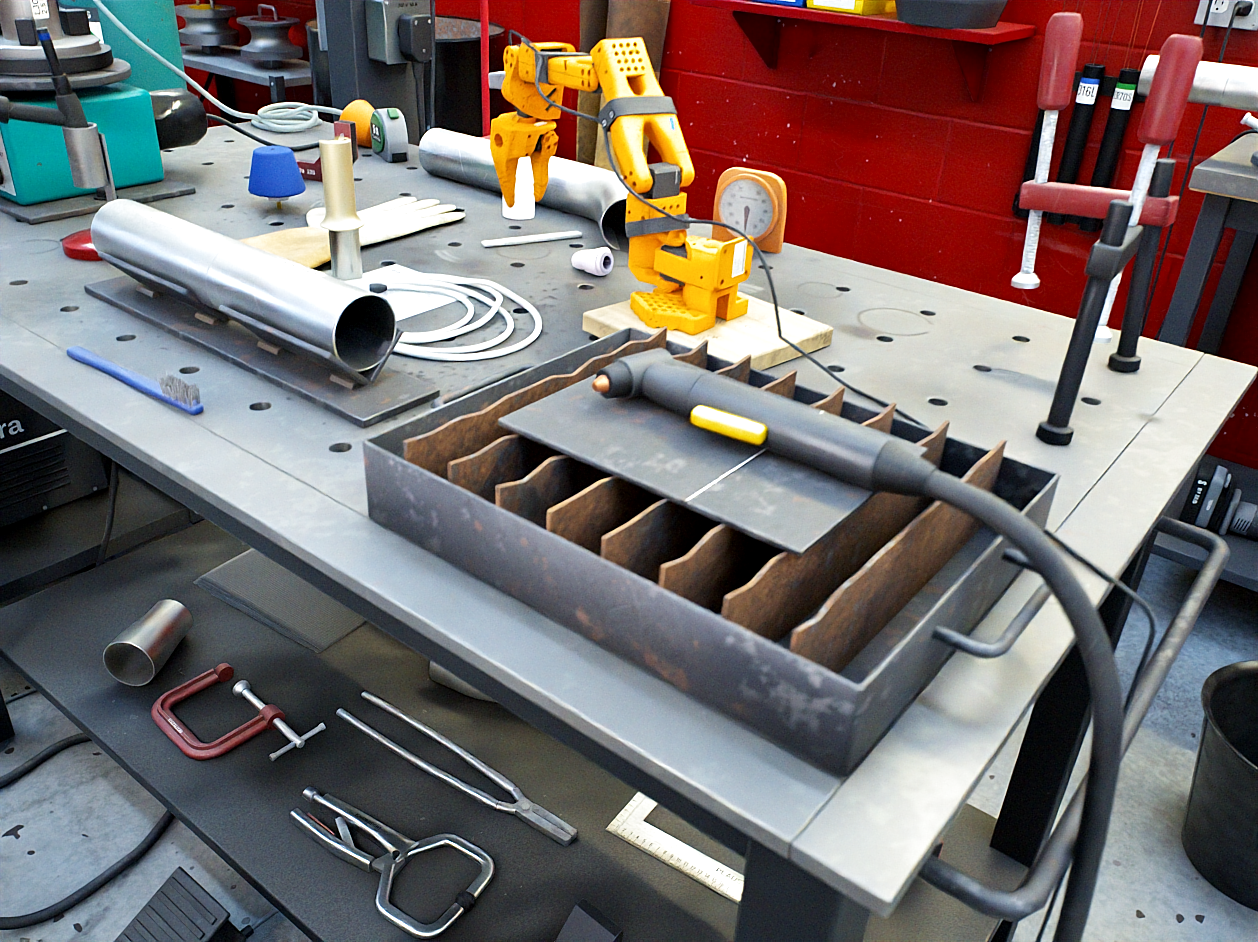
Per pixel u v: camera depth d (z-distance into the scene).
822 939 0.542
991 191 2.499
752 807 0.498
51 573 1.816
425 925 1.168
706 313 0.966
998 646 0.544
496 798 1.351
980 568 0.591
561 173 1.323
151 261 0.938
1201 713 1.896
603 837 1.305
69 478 1.987
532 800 1.351
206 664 1.545
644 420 0.682
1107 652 0.566
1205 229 1.754
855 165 2.689
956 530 0.671
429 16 1.867
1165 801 1.705
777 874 0.545
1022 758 1.243
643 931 1.191
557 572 0.596
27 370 0.870
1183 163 2.227
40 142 1.217
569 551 0.582
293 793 1.341
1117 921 1.499
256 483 0.732
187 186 1.341
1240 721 1.632
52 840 1.528
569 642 0.598
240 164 1.480
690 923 1.203
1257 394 2.301
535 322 1.019
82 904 1.438
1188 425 0.890
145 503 2.049
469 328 0.985
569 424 0.672
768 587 0.560
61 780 1.627
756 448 0.656
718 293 0.965
